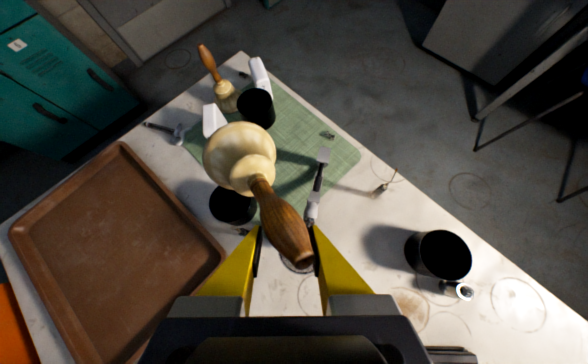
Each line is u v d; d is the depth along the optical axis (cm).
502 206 111.3
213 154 21.3
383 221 42.4
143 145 52.7
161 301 40.3
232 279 9.5
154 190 48.1
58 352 39.0
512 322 35.5
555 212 108.4
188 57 164.7
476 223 109.5
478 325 35.7
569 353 33.6
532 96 131.3
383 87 141.8
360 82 144.6
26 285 43.5
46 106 108.4
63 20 122.5
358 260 40.4
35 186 136.5
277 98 54.1
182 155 50.9
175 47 169.5
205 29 173.8
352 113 136.9
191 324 6.0
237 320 6.1
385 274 39.3
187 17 165.1
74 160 139.8
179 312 7.6
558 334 34.5
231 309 7.7
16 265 45.0
